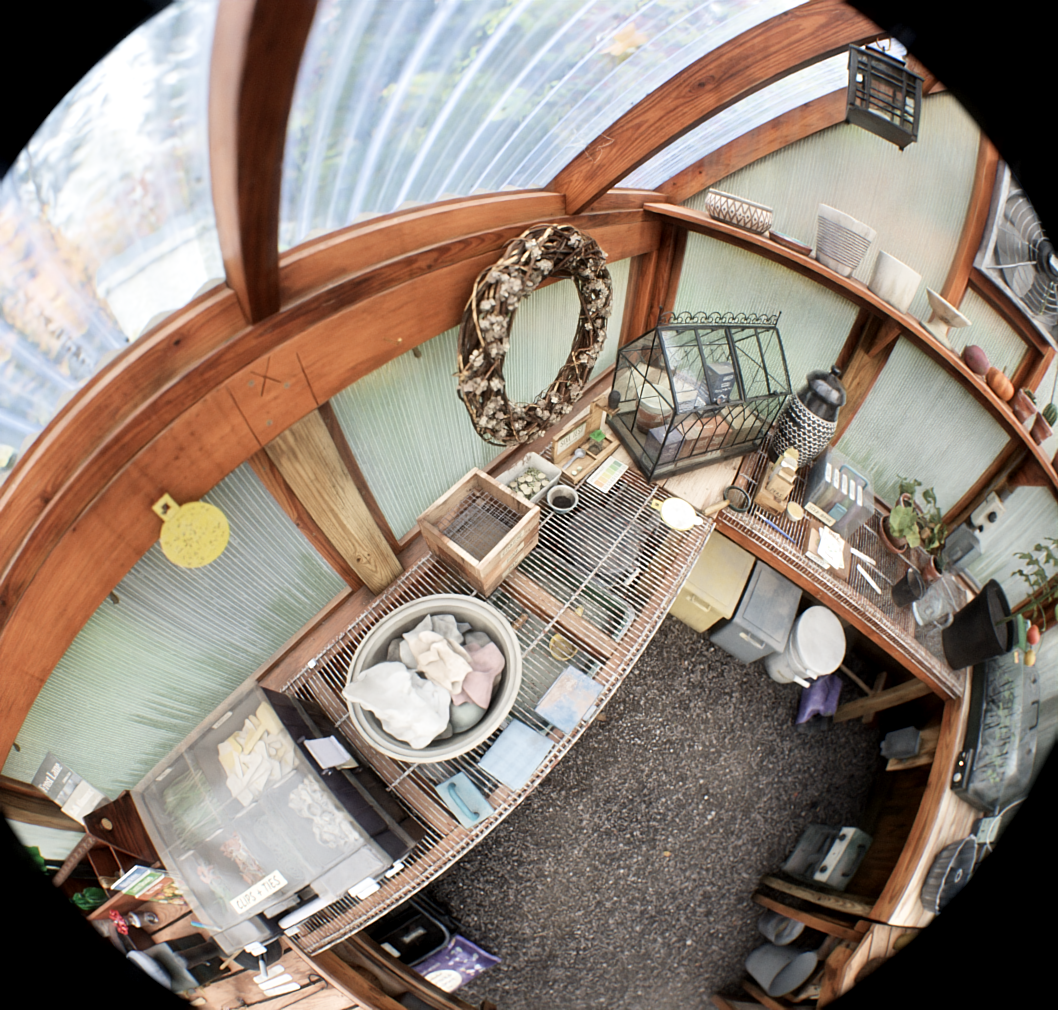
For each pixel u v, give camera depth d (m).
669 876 0.762
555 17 0.121
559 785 1.076
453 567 0.761
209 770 0.343
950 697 0.410
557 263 0.537
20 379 0.094
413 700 0.493
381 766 0.536
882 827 0.485
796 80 0.207
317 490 0.497
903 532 0.622
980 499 0.455
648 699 1.265
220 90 0.060
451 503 0.767
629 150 0.396
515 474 0.931
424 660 0.524
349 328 0.400
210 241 0.218
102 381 0.198
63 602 0.186
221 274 0.275
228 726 0.408
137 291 0.186
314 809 0.345
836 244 0.453
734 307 0.936
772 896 0.555
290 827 0.307
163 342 0.227
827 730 1.006
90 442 0.194
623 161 0.419
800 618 1.108
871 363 0.638
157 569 0.362
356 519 0.597
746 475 0.944
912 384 0.584
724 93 0.222
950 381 0.458
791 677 1.117
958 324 0.295
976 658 0.332
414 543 0.856
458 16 0.106
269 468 0.457
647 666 1.353
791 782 0.906
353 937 0.360
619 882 0.783
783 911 0.393
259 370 0.333
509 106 0.276
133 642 0.343
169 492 0.298
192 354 0.263
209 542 0.356
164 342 0.228
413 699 0.495
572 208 0.551
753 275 0.815
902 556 0.704
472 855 0.893
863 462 0.862
